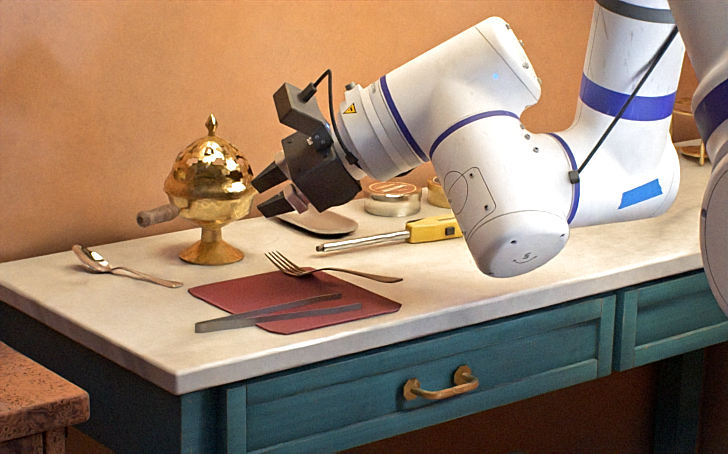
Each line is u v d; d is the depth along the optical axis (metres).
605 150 1.868
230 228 2.200
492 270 1.829
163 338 1.810
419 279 2.020
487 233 1.801
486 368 1.990
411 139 1.886
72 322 1.863
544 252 1.836
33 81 2.035
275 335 1.828
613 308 2.089
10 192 2.048
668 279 2.148
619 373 2.768
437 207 2.316
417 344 1.910
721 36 1.428
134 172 2.146
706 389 2.903
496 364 1.998
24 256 2.078
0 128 2.022
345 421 1.879
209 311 1.895
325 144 1.915
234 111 2.217
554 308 2.033
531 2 2.484
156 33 2.123
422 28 2.374
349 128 1.898
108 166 2.122
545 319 2.023
